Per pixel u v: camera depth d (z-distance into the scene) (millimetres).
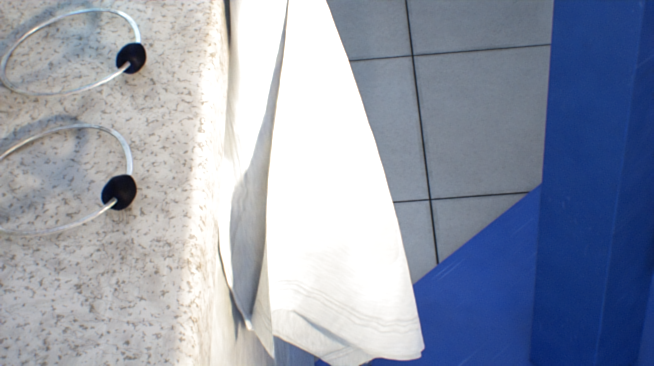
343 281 708
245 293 701
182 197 473
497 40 2005
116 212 470
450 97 1908
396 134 1855
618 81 1080
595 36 1071
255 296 712
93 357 417
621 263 1275
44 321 431
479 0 2094
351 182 660
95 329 426
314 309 728
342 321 727
